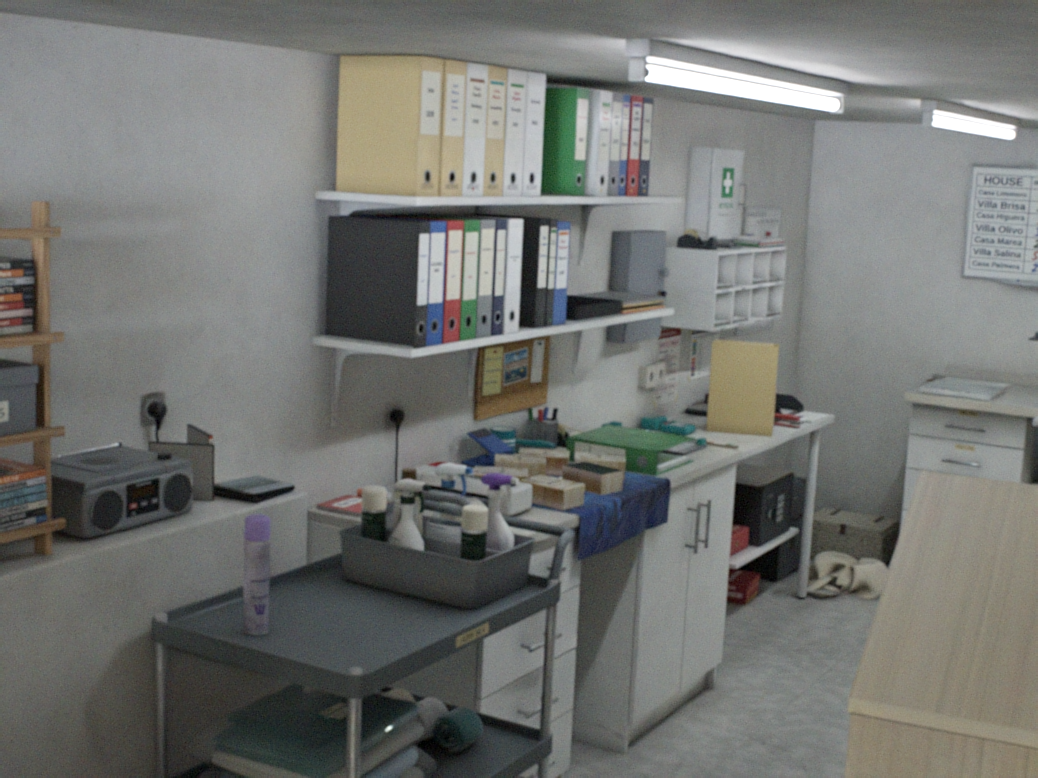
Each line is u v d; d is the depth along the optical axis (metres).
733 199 5.788
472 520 3.035
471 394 4.454
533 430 4.727
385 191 3.612
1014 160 6.377
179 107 3.239
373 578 3.149
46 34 2.890
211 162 3.351
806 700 4.941
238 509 3.056
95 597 2.712
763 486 5.742
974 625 2.112
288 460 3.732
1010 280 6.429
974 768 1.973
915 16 2.141
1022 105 4.477
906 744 2.009
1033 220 6.351
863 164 6.735
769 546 5.807
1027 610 2.120
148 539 2.817
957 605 2.152
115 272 3.135
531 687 3.801
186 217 3.302
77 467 2.849
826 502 7.022
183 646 2.758
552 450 4.414
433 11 2.439
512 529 3.700
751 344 5.450
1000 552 2.232
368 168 3.631
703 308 5.433
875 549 6.828
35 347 2.596
